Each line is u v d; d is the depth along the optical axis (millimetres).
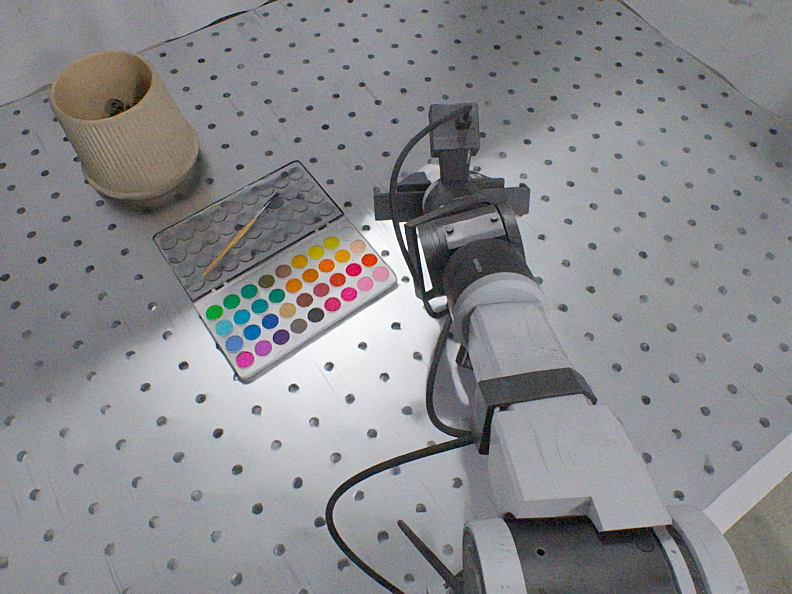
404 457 294
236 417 654
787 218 802
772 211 807
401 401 666
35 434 642
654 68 949
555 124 884
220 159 841
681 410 664
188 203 801
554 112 896
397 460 296
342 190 816
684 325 718
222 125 874
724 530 604
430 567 581
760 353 701
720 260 766
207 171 830
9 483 615
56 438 640
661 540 201
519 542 203
